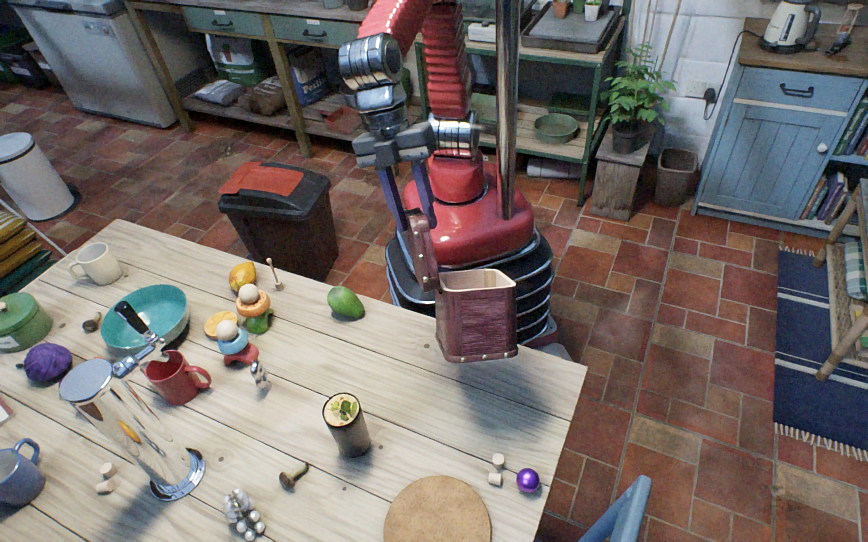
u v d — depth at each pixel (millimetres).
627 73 2557
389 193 898
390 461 1038
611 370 2019
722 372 1973
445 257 1403
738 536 1578
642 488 798
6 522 1014
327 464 1044
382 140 827
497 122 1218
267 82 3368
